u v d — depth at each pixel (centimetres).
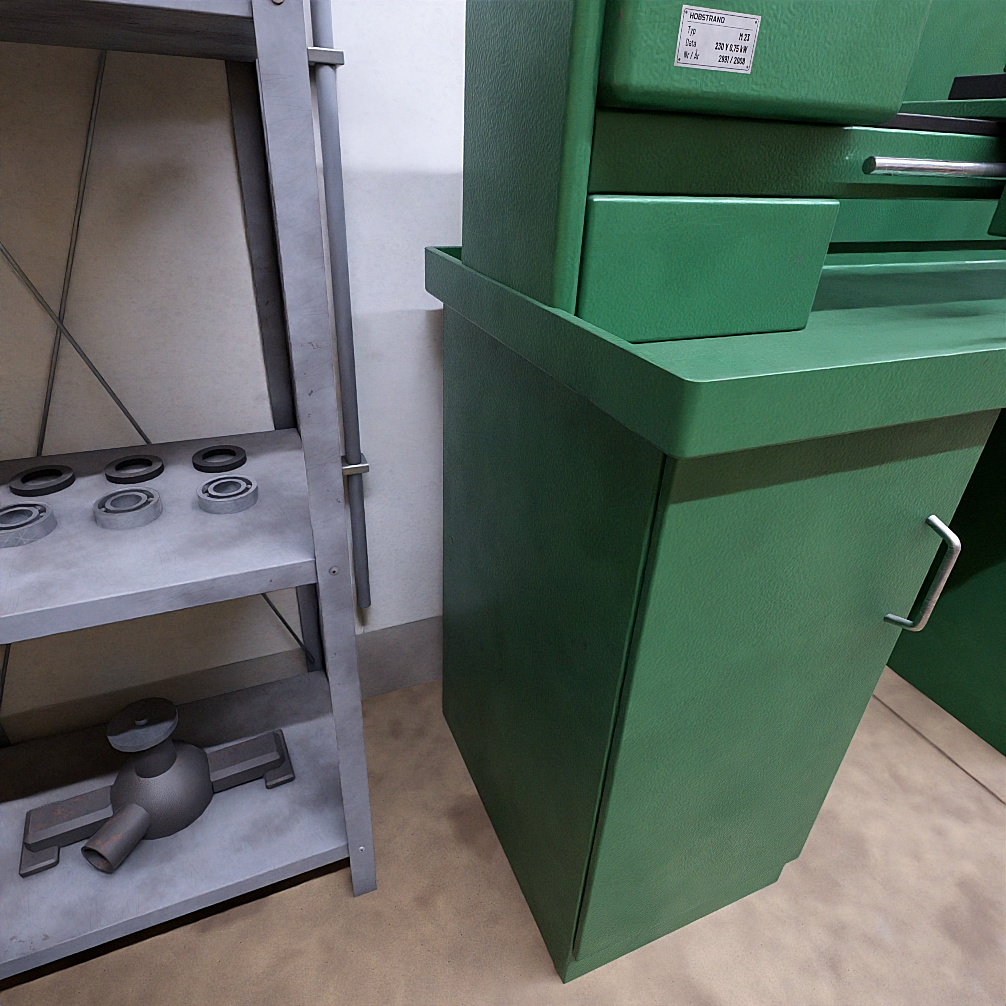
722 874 82.0
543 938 86.5
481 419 77.3
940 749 118.0
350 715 73.9
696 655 56.7
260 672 110.0
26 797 88.6
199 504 70.8
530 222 55.0
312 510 59.9
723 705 62.5
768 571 55.0
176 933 85.5
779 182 59.5
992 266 117.9
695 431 40.4
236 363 84.8
